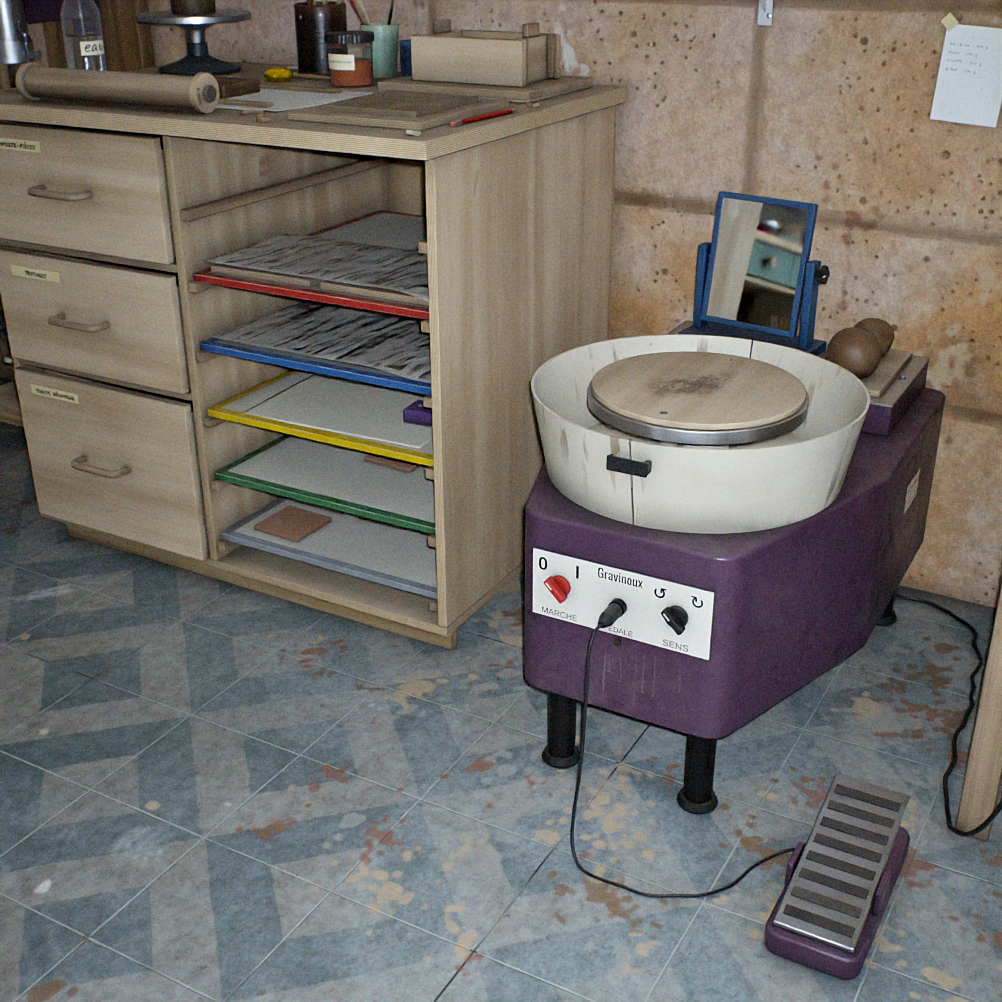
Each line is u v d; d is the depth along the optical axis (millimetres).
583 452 1657
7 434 3108
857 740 1952
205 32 2711
